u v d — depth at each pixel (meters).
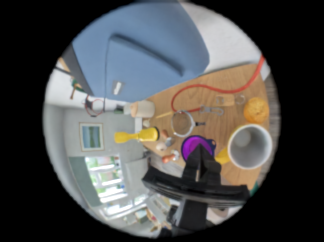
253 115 0.101
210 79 0.217
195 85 0.257
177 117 0.309
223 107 0.188
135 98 0.154
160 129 0.436
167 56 0.051
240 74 0.133
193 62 0.059
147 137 0.403
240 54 0.100
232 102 0.160
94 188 0.986
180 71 0.074
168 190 0.054
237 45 0.080
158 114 0.455
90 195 0.835
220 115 0.193
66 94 0.305
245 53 0.087
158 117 0.443
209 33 0.083
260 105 0.084
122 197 1.476
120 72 0.060
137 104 0.400
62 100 0.390
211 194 0.055
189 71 0.073
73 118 0.951
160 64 0.054
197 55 0.052
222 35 0.075
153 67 0.057
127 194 1.571
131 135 0.357
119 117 1.711
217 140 0.200
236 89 0.146
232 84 0.159
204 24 0.066
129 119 1.893
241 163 0.083
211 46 0.117
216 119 0.207
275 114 0.235
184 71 0.073
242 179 0.108
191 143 0.273
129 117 1.893
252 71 0.100
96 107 0.997
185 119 0.305
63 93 0.273
